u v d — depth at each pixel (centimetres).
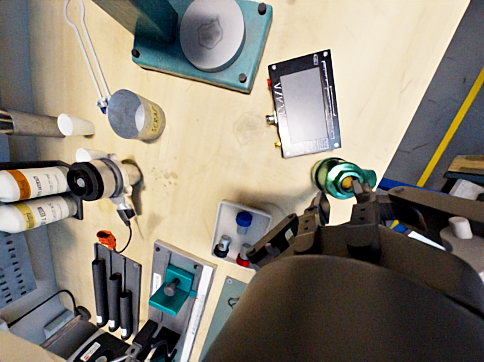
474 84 80.5
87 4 23.5
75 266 41.6
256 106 22.9
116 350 51.0
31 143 32.6
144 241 33.6
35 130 25.8
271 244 10.9
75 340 59.6
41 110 30.5
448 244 5.2
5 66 25.9
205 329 37.3
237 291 31.8
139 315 41.2
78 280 43.1
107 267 38.2
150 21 16.6
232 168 25.9
